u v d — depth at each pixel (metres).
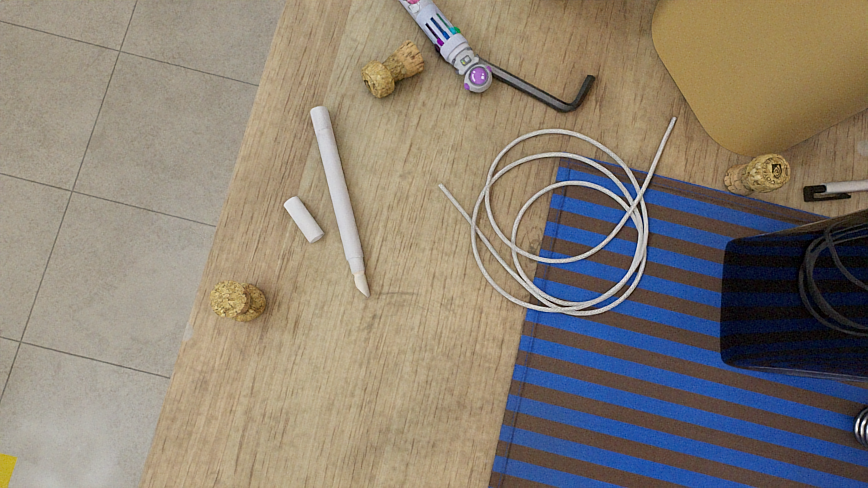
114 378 1.160
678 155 0.385
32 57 1.242
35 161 1.212
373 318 0.363
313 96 0.381
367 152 0.377
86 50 1.248
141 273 1.190
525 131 0.383
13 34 1.247
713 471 0.355
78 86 1.237
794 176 0.386
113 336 1.171
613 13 0.397
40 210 1.199
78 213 1.201
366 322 0.363
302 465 0.350
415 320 0.364
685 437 0.357
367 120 0.380
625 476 0.353
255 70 1.256
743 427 0.360
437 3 0.393
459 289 0.368
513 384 0.358
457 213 0.374
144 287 1.186
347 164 0.376
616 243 0.372
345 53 0.386
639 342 0.364
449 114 0.383
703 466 0.355
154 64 1.250
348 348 0.360
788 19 0.289
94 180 1.212
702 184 0.383
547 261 0.366
